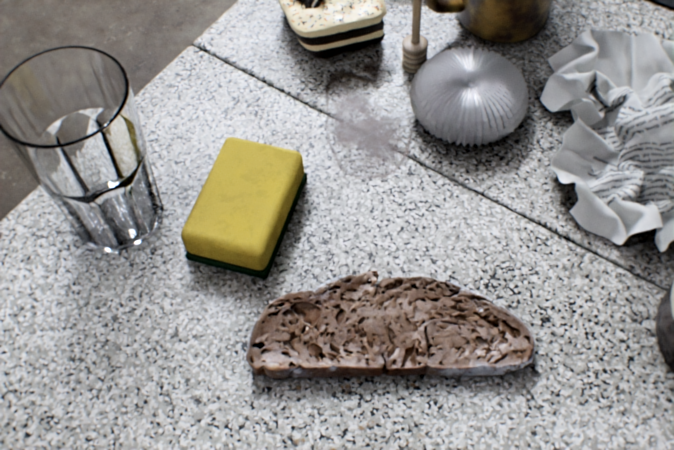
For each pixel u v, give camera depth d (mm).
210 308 547
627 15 685
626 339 526
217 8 2003
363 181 600
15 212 595
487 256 563
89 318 546
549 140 616
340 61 666
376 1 643
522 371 517
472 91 595
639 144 581
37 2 2034
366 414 504
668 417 498
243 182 561
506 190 592
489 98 591
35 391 519
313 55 663
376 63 664
